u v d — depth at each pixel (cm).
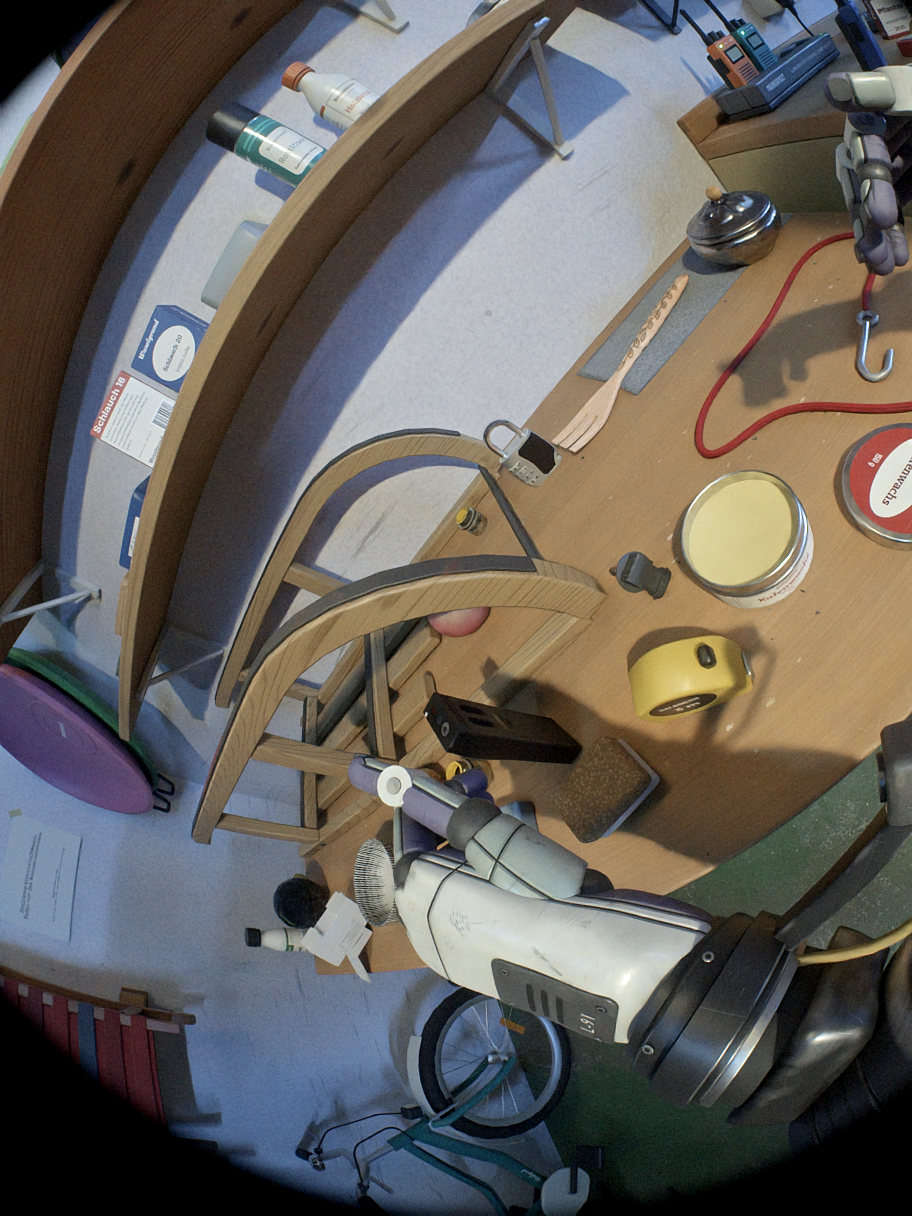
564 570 30.4
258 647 67.8
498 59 21.6
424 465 59.0
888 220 6.5
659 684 20.1
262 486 52.3
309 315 41.9
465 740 22.0
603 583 34.2
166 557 41.0
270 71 19.9
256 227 23.5
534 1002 6.9
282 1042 39.0
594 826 21.2
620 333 48.5
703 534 25.3
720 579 23.0
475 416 57.1
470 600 27.3
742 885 61.5
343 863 45.3
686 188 43.0
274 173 23.8
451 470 60.9
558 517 42.9
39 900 25.4
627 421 40.7
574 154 37.6
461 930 8.4
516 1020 72.2
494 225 41.9
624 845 21.9
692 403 34.4
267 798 100.7
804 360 25.8
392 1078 42.5
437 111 25.1
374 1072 42.3
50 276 18.0
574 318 52.5
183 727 73.4
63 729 49.4
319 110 21.9
